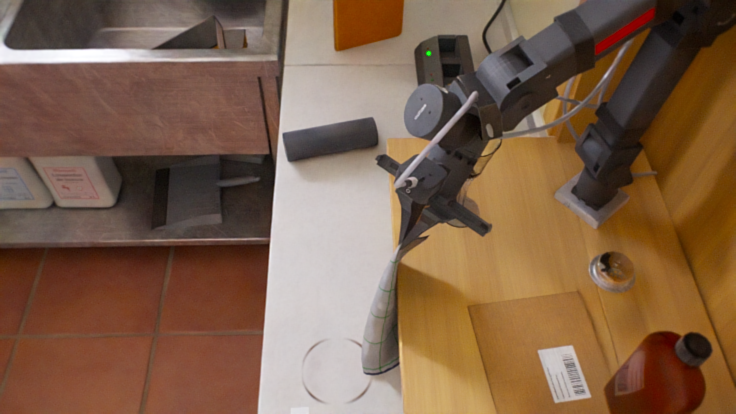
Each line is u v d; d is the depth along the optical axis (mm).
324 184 1137
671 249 980
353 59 1343
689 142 966
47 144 1528
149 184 2026
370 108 1255
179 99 1427
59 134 1502
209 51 1351
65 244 1898
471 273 947
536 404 824
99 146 1540
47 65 1328
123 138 1521
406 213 810
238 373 1863
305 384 913
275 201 1111
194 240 1904
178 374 1856
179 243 1914
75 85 1383
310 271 1027
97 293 2012
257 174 2060
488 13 1451
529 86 701
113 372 1855
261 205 1985
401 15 1351
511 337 881
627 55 958
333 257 1044
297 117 1236
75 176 1840
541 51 703
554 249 976
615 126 867
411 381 844
